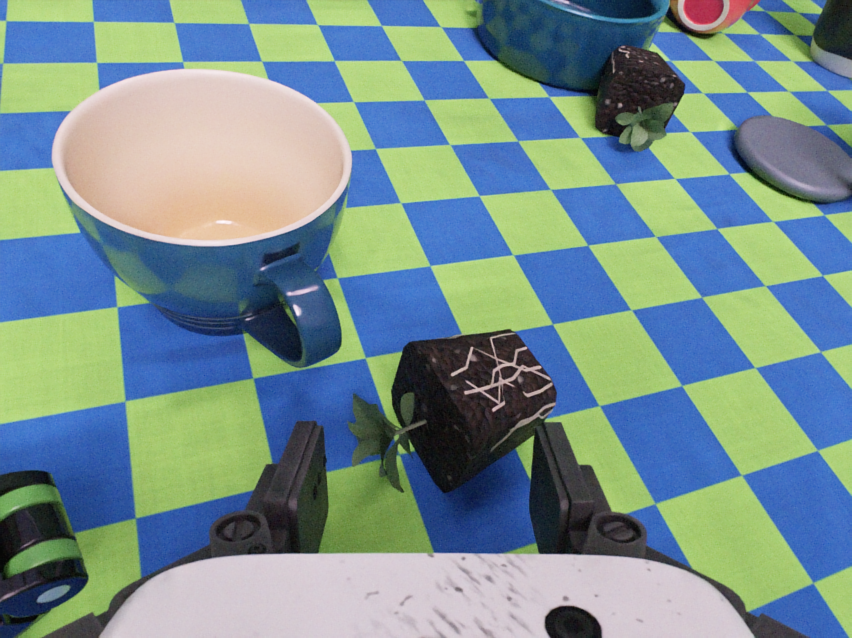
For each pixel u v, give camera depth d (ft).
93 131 0.698
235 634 0.286
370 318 0.856
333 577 0.320
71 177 0.647
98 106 0.693
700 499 0.779
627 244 1.066
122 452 0.674
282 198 0.848
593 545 0.417
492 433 0.629
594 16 1.212
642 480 0.780
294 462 0.495
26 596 0.434
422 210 1.017
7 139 0.934
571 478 0.477
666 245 1.086
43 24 1.134
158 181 0.803
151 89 0.739
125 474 0.660
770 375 0.938
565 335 0.907
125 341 0.759
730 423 0.865
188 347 0.772
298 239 0.638
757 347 0.971
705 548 0.739
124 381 0.726
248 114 0.801
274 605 0.303
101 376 0.724
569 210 1.094
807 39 1.835
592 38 1.244
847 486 0.837
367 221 0.975
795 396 0.922
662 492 0.775
